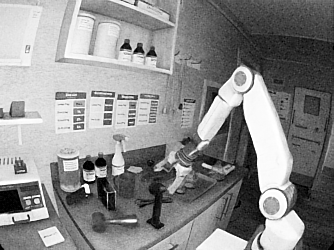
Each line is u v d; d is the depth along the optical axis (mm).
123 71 1002
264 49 3031
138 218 645
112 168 974
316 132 2298
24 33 505
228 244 575
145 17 839
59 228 486
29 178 457
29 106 649
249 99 391
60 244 414
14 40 479
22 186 427
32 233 405
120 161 967
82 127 876
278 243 260
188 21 1320
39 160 719
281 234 265
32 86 643
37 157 709
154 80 1190
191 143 586
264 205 318
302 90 2457
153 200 775
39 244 373
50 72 696
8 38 454
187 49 1376
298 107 2533
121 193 772
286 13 1445
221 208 1072
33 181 460
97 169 889
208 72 1662
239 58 2152
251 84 383
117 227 570
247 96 396
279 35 2035
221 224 1209
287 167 304
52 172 761
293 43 2215
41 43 624
